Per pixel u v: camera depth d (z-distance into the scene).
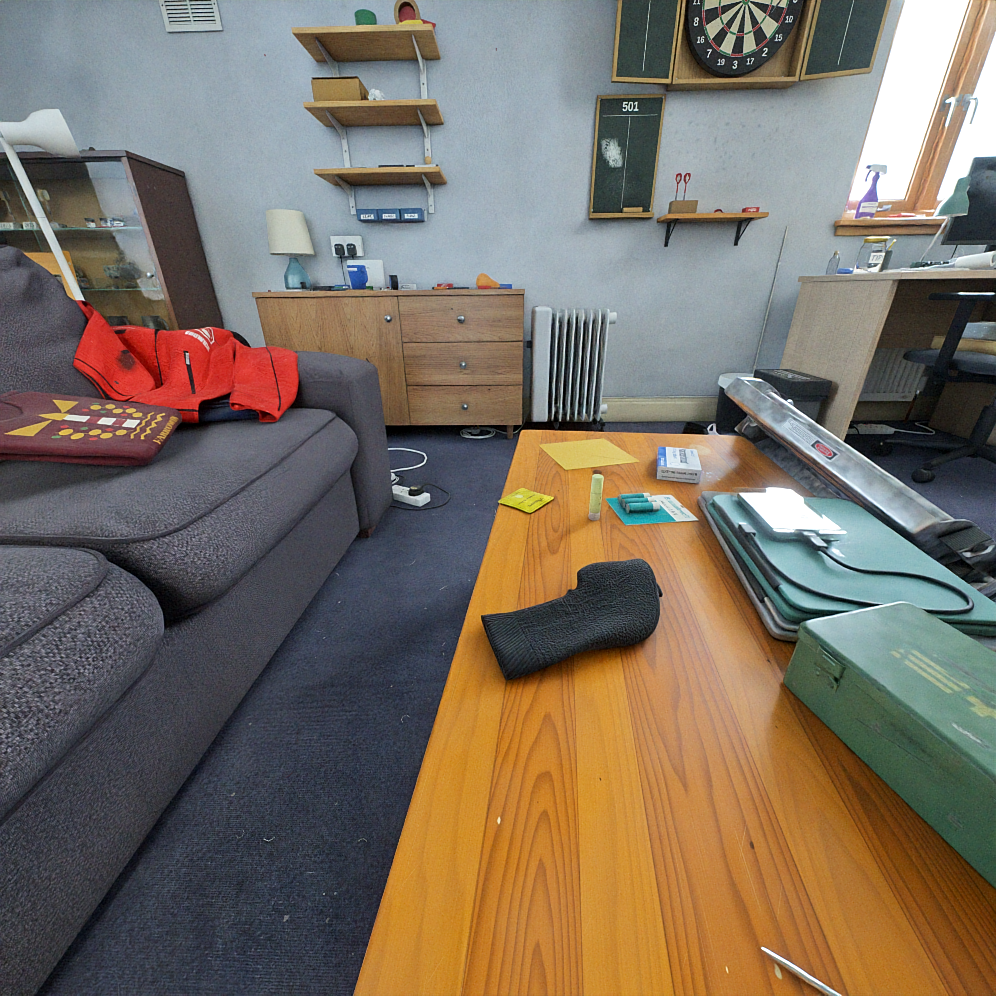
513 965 0.220
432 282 2.255
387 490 1.459
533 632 0.413
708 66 1.836
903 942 0.226
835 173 2.022
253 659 0.808
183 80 1.930
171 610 0.621
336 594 1.116
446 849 0.265
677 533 0.604
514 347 2.013
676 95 1.915
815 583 0.434
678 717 0.345
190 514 0.652
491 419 2.162
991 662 0.308
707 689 0.369
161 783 0.606
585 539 0.592
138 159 1.800
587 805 0.287
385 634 0.984
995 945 0.224
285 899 0.556
